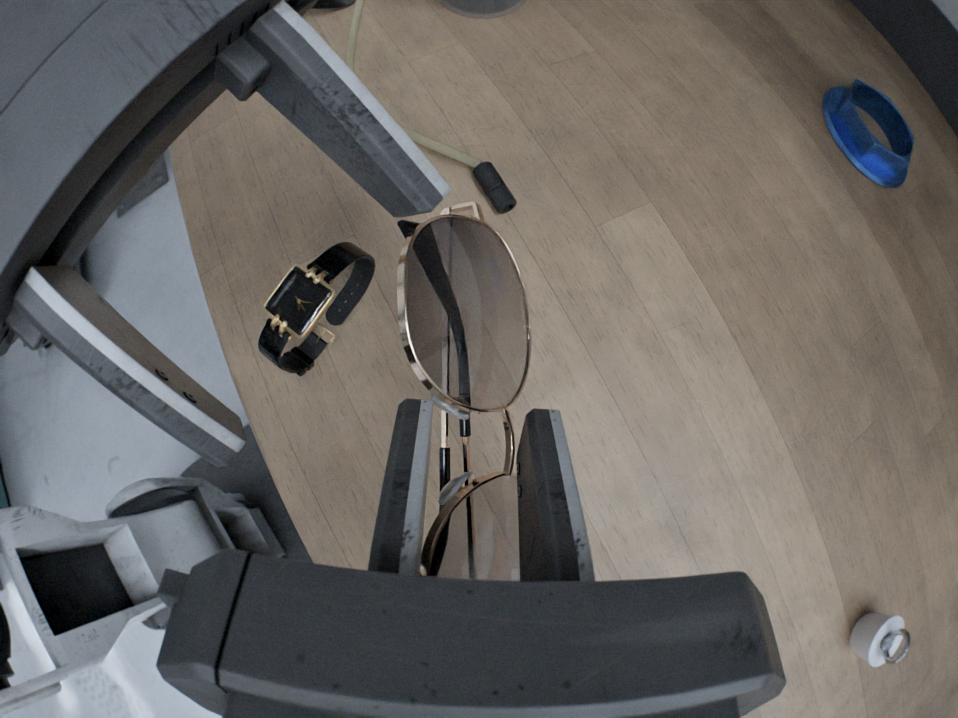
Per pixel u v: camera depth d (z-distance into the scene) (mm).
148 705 996
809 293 262
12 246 54
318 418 256
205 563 74
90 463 1142
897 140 273
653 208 273
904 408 246
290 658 59
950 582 218
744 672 60
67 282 79
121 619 325
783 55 300
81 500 1121
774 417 249
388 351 261
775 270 265
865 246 268
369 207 277
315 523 245
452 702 57
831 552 232
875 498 237
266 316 267
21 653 997
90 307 82
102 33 54
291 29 82
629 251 269
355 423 255
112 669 1016
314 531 245
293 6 100
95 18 52
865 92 271
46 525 307
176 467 1139
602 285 265
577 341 260
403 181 107
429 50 300
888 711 200
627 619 69
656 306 263
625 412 253
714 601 72
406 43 302
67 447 1152
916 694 199
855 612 223
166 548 446
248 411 257
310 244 274
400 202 115
